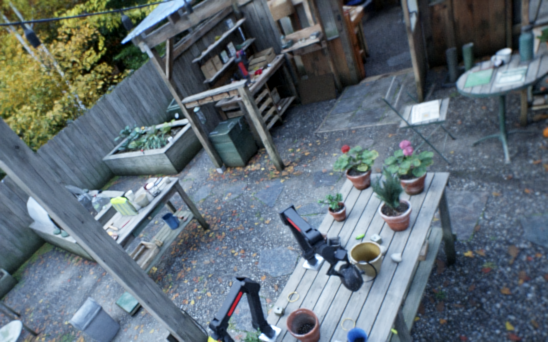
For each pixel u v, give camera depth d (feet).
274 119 17.190
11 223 21.501
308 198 12.331
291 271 10.197
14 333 11.352
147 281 4.424
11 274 21.735
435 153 10.756
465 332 6.787
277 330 5.868
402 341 5.964
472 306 7.065
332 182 12.265
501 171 9.058
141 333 11.584
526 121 9.626
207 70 15.623
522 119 9.645
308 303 6.009
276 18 15.941
